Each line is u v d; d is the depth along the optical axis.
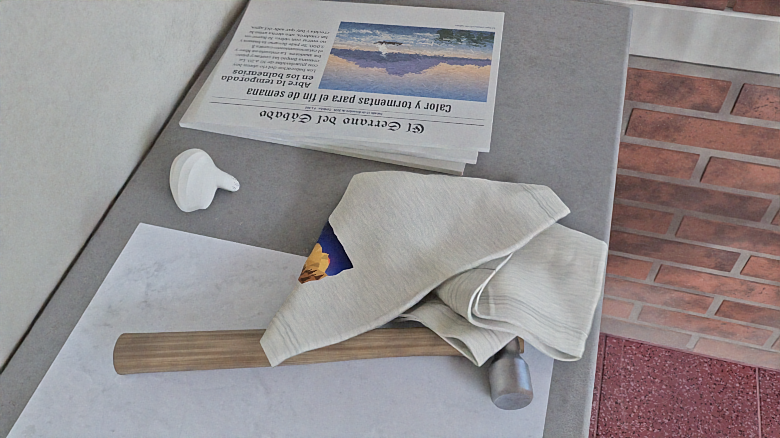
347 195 0.612
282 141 0.686
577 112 0.702
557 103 0.711
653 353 1.463
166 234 0.625
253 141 0.695
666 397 1.402
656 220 1.185
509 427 0.504
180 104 0.734
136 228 0.631
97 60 0.601
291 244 0.614
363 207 0.600
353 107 0.693
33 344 0.562
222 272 0.598
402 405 0.518
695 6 0.874
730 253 1.202
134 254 0.613
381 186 0.605
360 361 0.541
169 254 0.612
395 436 0.503
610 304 1.409
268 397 0.526
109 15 0.606
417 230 0.588
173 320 0.570
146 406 0.525
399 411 0.515
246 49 0.756
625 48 0.761
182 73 0.739
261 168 0.672
